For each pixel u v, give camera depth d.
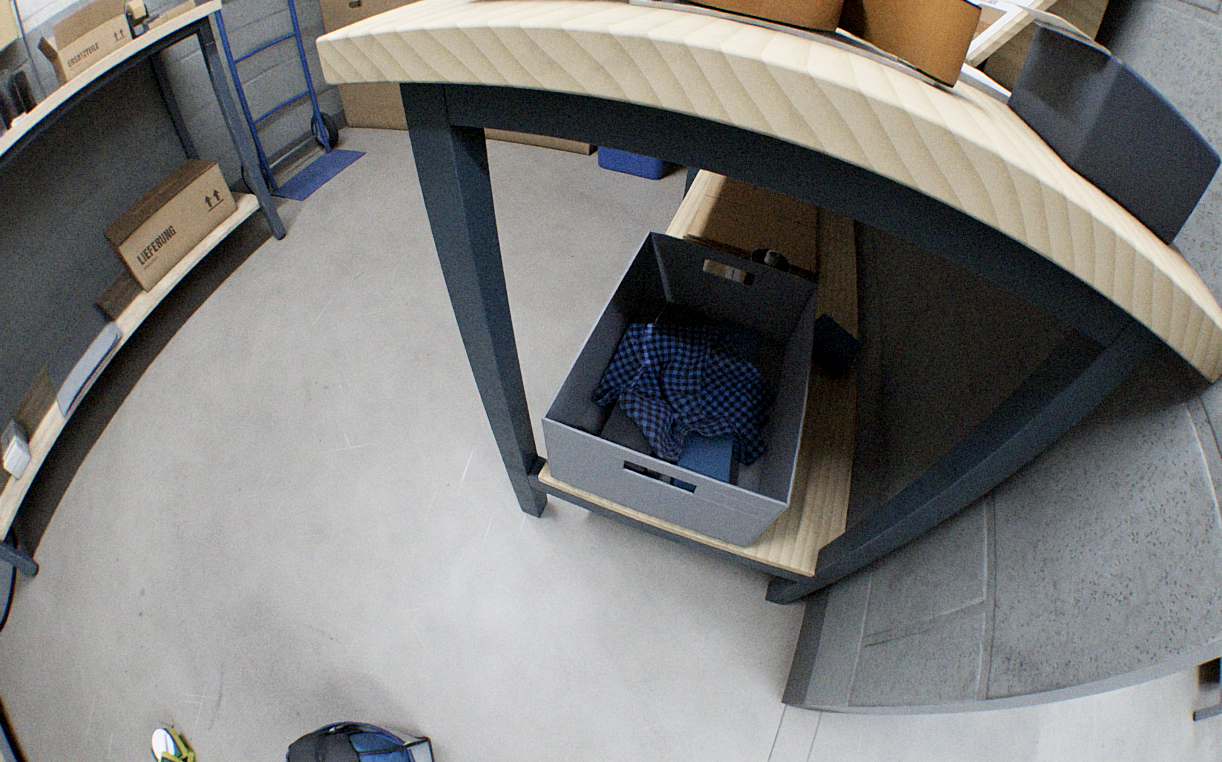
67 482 0.677
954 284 0.564
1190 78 0.096
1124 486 0.182
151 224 0.867
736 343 0.767
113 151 0.822
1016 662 0.224
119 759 0.322
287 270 1.234
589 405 0.725
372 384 0.992
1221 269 0.104
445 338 1.087
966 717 0.569
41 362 0.731
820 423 0.735
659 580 0.775
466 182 0.299
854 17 0.202
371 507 0.815
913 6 0.159
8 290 0.534
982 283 0.476
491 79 0.191
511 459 0.645
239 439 0.867
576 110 0.222
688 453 0.615
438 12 0.200
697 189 1.162
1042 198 0.127
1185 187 0.101
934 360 0.579
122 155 0.869
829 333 0.796
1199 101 0.094
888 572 0.511
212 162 1.018
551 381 1.027
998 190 0.137
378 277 1.216
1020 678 0.210
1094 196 0.131
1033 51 0.170
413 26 0.177
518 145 1.735
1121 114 0.108
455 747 0.565
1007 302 0.409
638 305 0.860
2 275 0.495
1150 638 0.109
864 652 0.473
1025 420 0.250
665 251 0.767
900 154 0.150
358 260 1.262
